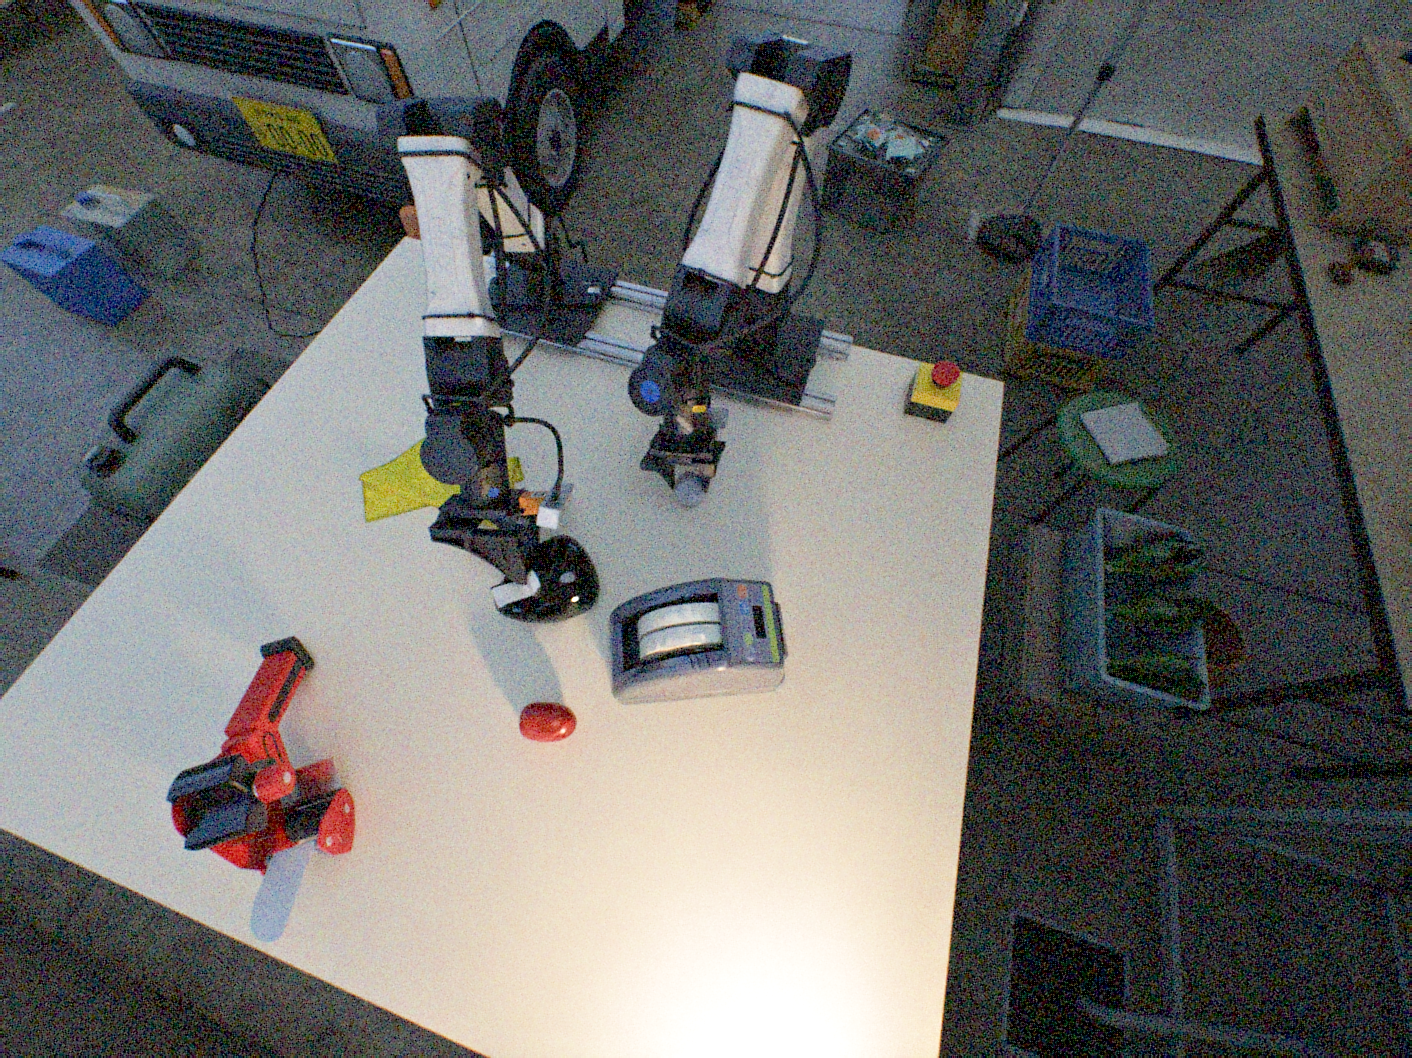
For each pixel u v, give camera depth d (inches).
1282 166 58.09
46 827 24.12
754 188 21.15
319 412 34.62
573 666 27.57
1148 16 97.51
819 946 22.49
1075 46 103.18
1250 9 93.14
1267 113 103.96
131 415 58.43
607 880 23.47
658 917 22.89
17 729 25.94
